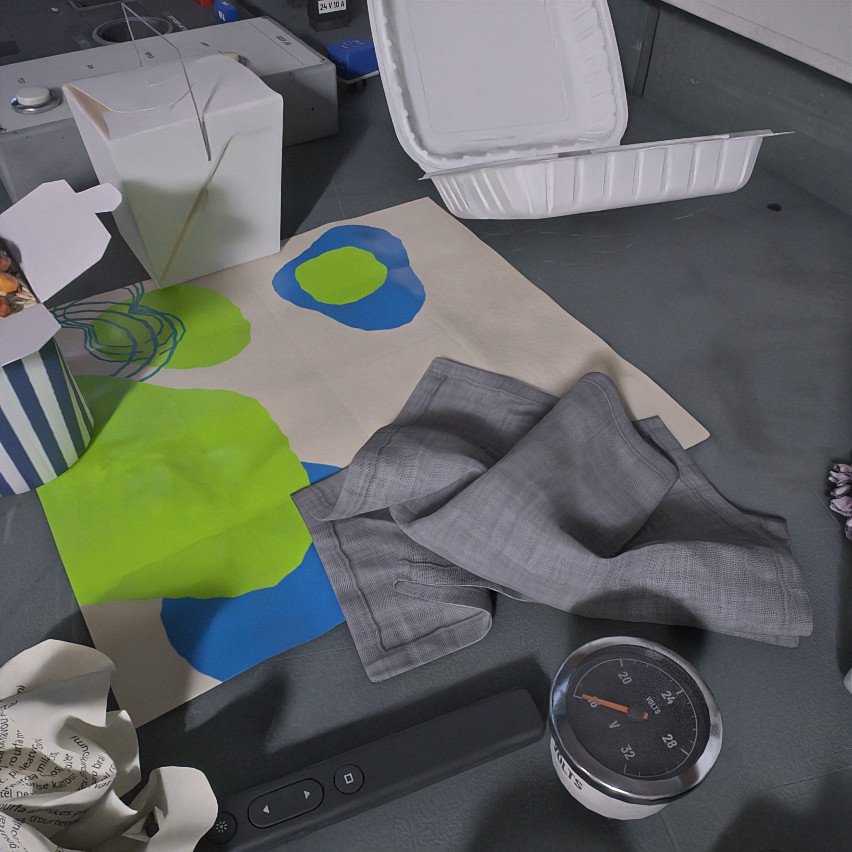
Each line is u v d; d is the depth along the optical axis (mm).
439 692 318
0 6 720
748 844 280
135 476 387
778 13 527
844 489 387
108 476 387
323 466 395
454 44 621
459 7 624
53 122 530
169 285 495
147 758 296
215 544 361
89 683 265
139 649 324
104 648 324
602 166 429
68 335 460
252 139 463
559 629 339
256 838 264
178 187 455
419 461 356
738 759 301
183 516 370
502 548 327
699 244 551
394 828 281
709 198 596
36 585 347
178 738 302
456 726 293
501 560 328
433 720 295
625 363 457
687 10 590
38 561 355
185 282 502
